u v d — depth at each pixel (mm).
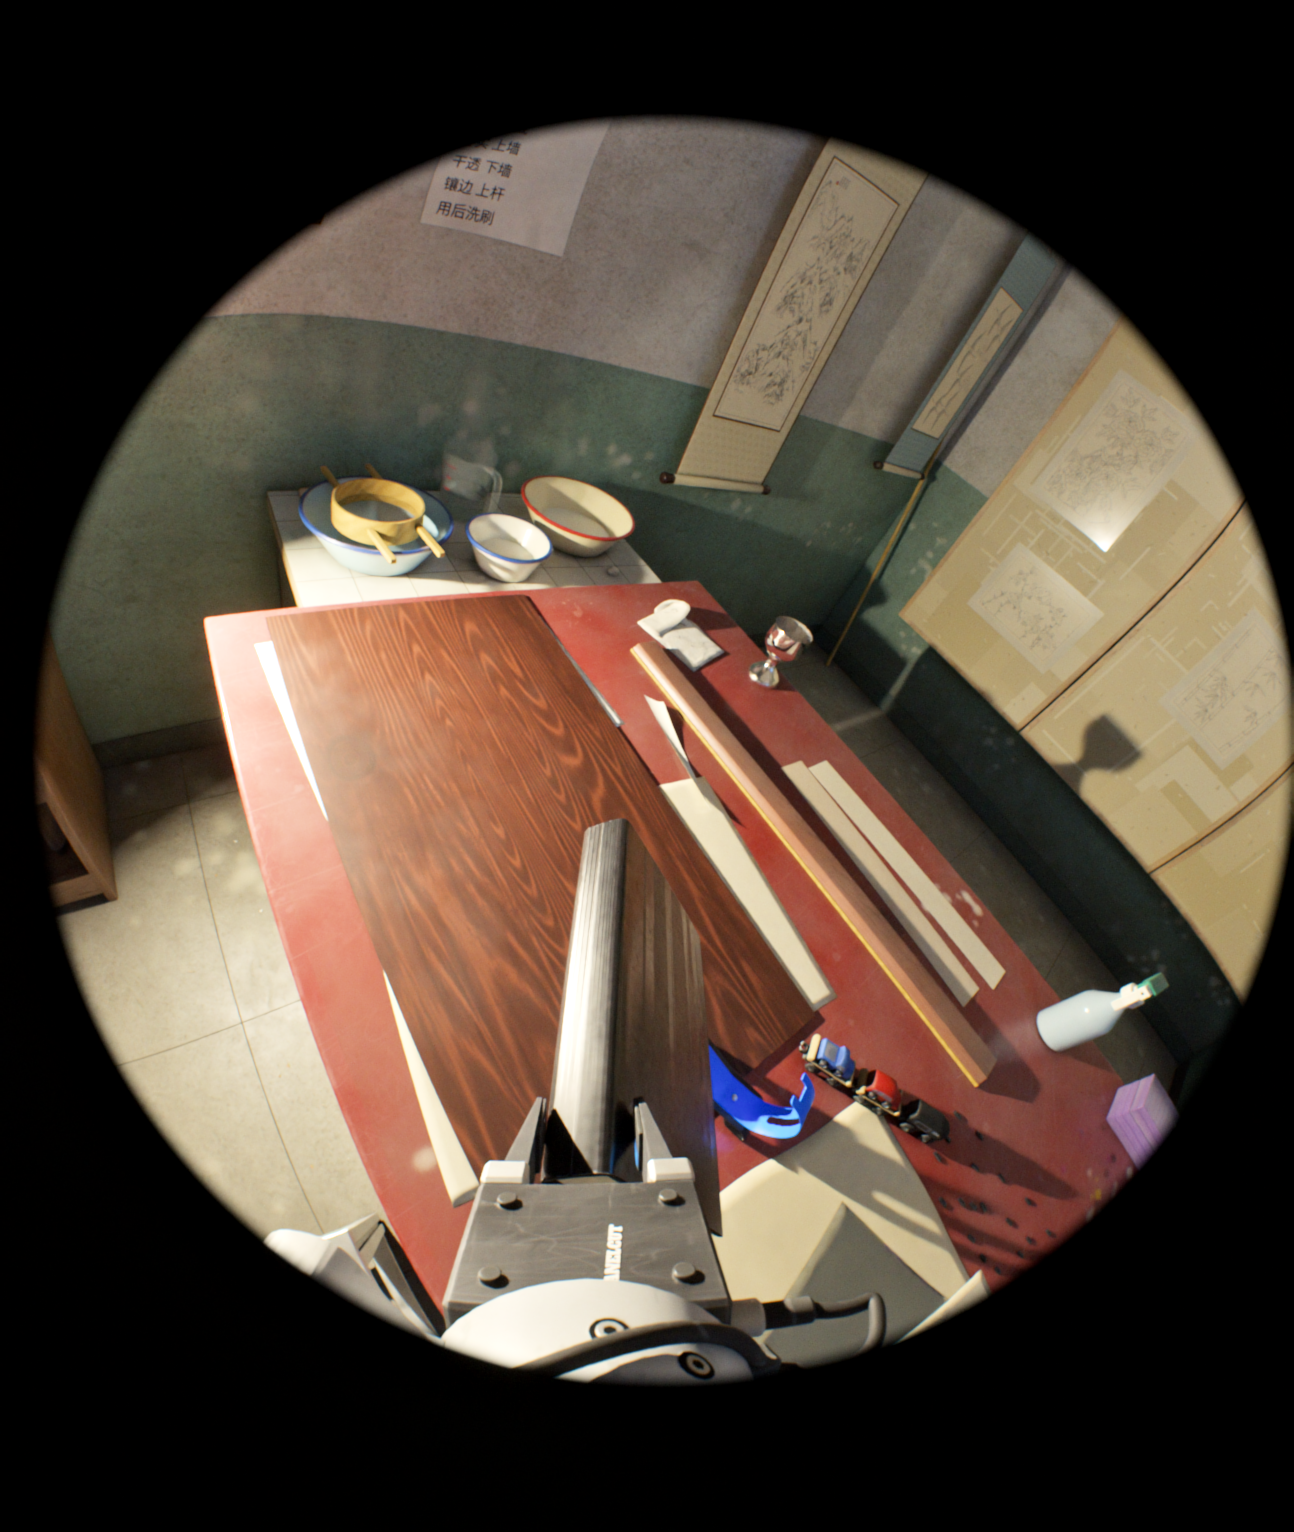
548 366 1170
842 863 895
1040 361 1954
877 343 1640
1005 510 2183
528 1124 214
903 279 1474
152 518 917
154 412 777
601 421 1359
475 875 641
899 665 2779
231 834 1282
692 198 1017
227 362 805
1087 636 2061
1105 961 2275
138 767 1272
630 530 1288
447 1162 454
